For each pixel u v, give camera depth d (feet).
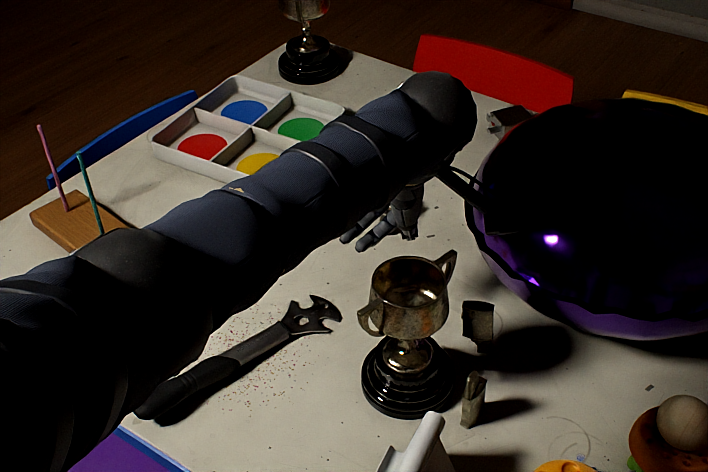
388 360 2.979
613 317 2.874
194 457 2.902
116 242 1.614
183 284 1.617
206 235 1.776
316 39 4.650
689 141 3.032
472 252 3.626
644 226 2.808
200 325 1.648
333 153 2.012
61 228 3.679
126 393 1.372
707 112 4.429
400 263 2.908
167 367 1.620
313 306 3.388
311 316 3.343
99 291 1.484
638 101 3.306
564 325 3.310
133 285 1.563
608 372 3.139
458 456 2.882
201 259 1.767
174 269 1.614
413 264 2.914
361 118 2.131
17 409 1.103
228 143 4.229
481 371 3.148
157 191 3.975
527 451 2.894
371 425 2.979
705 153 2.991
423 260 2.876
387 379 2.972
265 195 1.886
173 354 1.608
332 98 4.543
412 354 2.971
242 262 1.797
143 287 1.566
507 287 3.140
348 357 3.207
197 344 1.654
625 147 2.998
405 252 3.634
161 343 1.582
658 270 2.781
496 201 3.076
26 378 1.136
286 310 3.394
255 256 1.813
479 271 3.539
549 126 3.193
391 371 2.970
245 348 3.165
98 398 1.271
